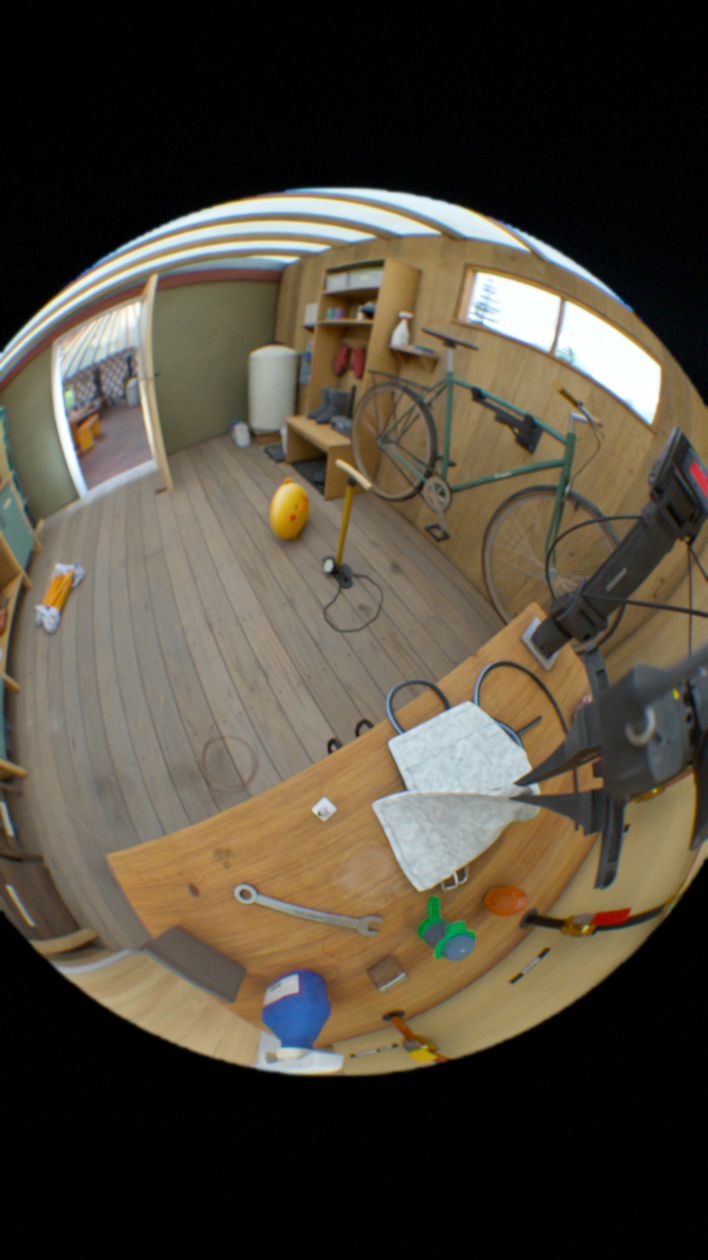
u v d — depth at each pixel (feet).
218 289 3.239
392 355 3.760
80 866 1.710
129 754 2.949
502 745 0.987
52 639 3.541
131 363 14.572
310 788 0.917
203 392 6.594
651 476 0.408
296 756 3.356
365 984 0.443
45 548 4.785
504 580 4.672
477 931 0.580
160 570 4.702
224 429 8.430
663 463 0.287
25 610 3.697
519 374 2.361
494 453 3.653
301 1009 0.226
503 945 0.496
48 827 1.803
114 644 3.765
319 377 5.397
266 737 3.435
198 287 2.714
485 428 3.521
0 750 1.579
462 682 1.218
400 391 3.346
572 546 3.171
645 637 2.035
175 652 3.880
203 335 4.698
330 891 0.710
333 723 3.648
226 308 4.211
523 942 0.460
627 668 2.107
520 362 2.184
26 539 3.754
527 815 0.734
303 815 0.861
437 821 0.748
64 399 11.018
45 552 4.702
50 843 1.652
